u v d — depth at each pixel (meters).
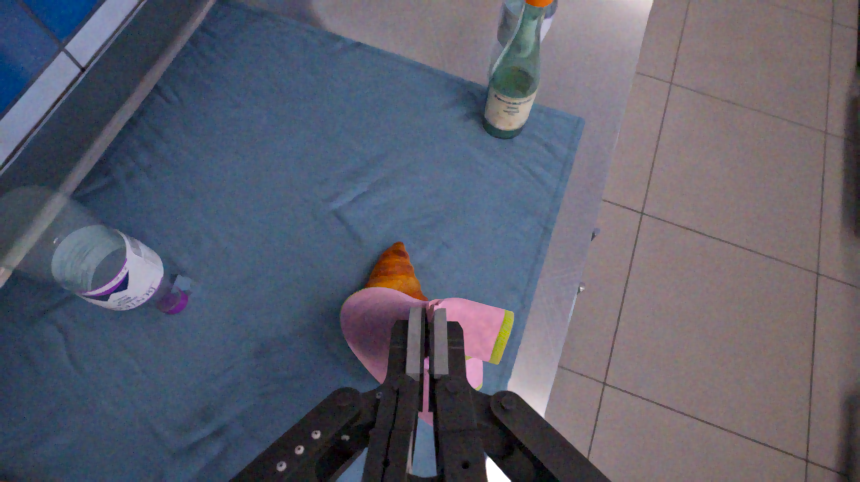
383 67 0.683
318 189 0.605
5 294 0.538
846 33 1.989
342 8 0.723
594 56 0.710
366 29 0.709
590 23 0.735
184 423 0.496
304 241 0.578
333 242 0.579
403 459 0.134
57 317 0.531
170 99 0.646
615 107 0.676
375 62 0.686
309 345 0.532
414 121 0.651
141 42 0.622
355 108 0.654
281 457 0.139
